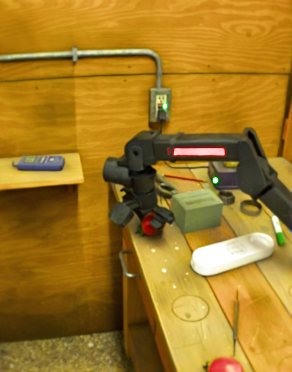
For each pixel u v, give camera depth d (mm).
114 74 1338
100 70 1321
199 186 1338
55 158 1318
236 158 808
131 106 1404
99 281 1729
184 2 1274
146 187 930
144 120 1438
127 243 1297
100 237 1625
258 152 853
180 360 725
